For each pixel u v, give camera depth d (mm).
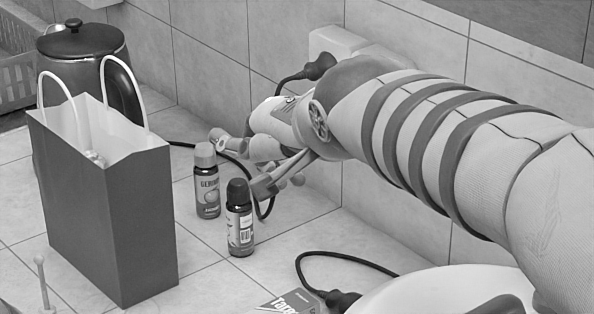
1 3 2136
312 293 1325
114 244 1246
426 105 619
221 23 1561
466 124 568
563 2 629
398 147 625
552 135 519
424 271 984
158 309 1302
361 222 1457
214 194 1446
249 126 930
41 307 1268
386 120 643
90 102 1348
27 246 1420
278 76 1495
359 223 1455
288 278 1352
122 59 1482
